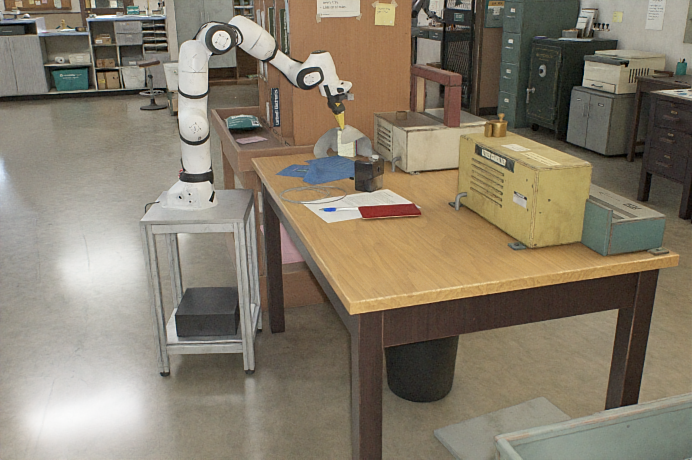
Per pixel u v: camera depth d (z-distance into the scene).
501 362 2.823
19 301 3.436
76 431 2.423
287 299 3.308
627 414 1.065
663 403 1.086
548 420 2.414
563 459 1.057
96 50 10.067
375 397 1.709
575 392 2.610
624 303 1.858
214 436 2.386
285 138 3.258
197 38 2.522
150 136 7.174
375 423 1.737
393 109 3.080
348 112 3.023
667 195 4.971
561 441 1.043
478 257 1.806
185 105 2.575
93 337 3.072
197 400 2.594
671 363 2.798
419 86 2.860
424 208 2.203
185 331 2.757
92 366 2.837
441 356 2.489
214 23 2.488
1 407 2.568
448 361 2.523
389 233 1.988
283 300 3.041
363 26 2.915
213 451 2.309
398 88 3.053
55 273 3.767
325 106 2.984
